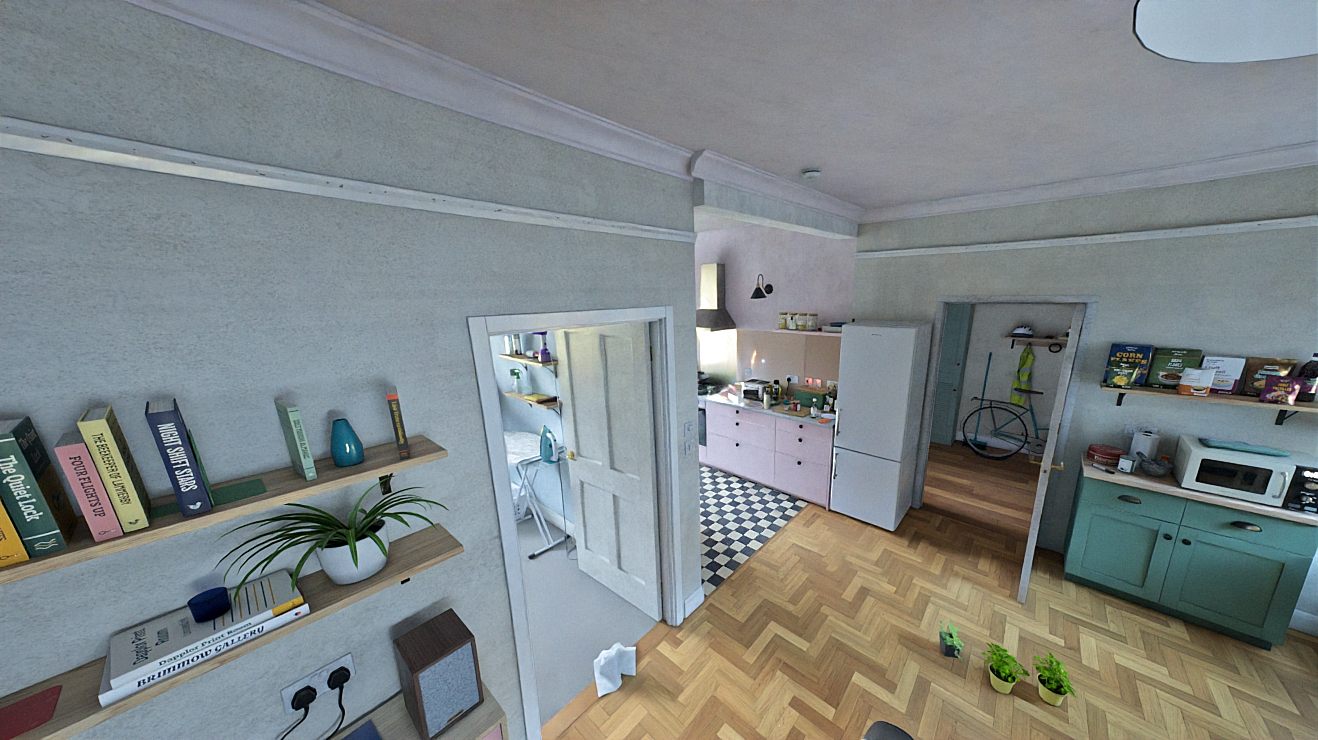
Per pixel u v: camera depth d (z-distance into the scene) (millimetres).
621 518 2773
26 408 910
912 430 3640
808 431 3984
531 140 1555
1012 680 2224
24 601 948
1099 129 1944
